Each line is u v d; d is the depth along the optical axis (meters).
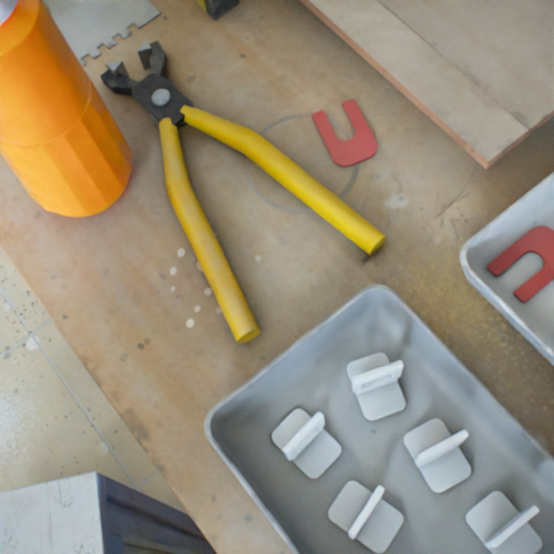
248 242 0.424
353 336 0.394
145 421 0.391
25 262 0.433
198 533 0.868
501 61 0.421
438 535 0.353
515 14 0.433
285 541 0.341
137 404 0.394
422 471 0.362
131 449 1.197
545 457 0.344
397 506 0.360
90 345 0.410
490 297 0.381
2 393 1.253
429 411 0.376
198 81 0.470
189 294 0.416
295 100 0.458
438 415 0.375
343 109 0.452
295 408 0.383
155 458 0.383
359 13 0.444
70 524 0.509
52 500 0.517
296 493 0.367
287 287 0.412
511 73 0.418
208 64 0.475
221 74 0.471
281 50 0.473
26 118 0.347
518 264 0.401
